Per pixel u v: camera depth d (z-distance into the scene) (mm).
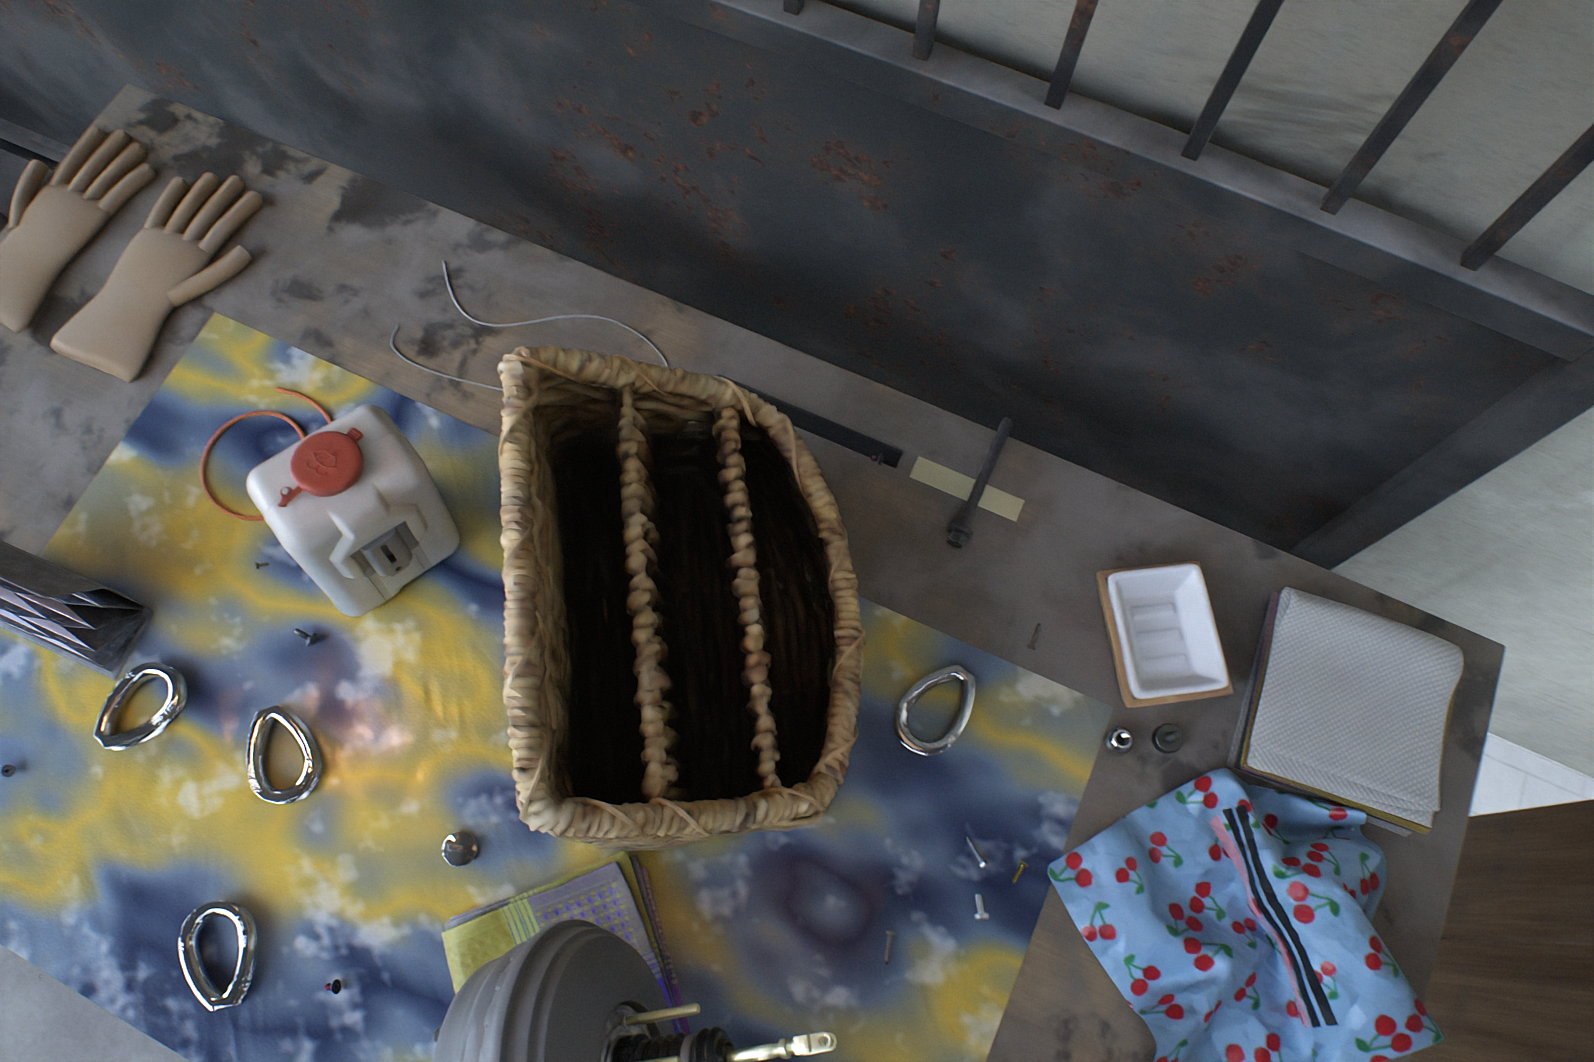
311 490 769
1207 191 832
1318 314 925
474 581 942
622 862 842
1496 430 926
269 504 777
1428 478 1033
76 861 849
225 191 1067
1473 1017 1167
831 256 1184
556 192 1319
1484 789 1687
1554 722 1571
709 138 1084
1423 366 922
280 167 1101
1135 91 884
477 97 1199
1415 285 820
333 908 842
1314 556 1272
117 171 1077
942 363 1288
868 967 835
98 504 962
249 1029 808
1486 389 911
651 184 1209
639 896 836
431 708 902
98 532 952
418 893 848
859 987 830
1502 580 1294
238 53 1341
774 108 998
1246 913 853
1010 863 865
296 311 1038
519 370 728
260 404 1001
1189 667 904
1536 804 1680
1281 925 815
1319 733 871
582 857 861
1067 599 947
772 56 936
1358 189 870
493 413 1002
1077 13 751
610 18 981
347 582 848
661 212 1255
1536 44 691
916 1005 826
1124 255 970
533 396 724
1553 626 1334
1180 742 891
